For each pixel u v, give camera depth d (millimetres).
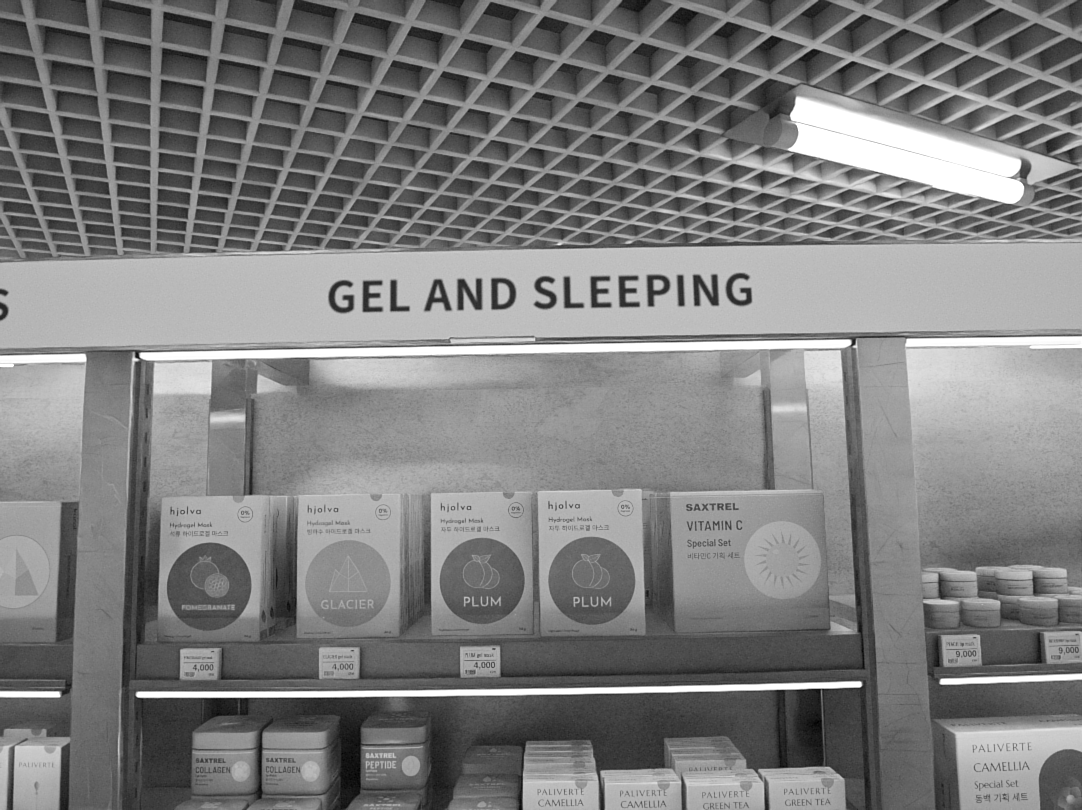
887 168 1552
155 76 1274
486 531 992
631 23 1191
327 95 1389
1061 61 1276
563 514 974
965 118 1519
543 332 960
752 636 934
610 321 961
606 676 913
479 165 1726
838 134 1494
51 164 1632
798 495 984
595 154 1619
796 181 1823
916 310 961
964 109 1437
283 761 1022
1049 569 1023
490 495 997
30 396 1710
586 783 944
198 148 1542
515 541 991
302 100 1370
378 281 969
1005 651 928
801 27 1206
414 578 1079
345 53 1884
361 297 967
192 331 963
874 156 1520
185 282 970
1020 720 970
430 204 1864
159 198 1811
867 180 1815
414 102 1386
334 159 1608
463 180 1816
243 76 1329
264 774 1023
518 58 1922
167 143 1548
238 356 972
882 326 958
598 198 1850
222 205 1870
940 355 1708
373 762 1038
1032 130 1573
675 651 931
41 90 1371
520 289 966
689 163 1722
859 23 1790
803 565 974
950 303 961
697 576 973
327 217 1976
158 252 2170
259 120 1435
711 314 961
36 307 968
